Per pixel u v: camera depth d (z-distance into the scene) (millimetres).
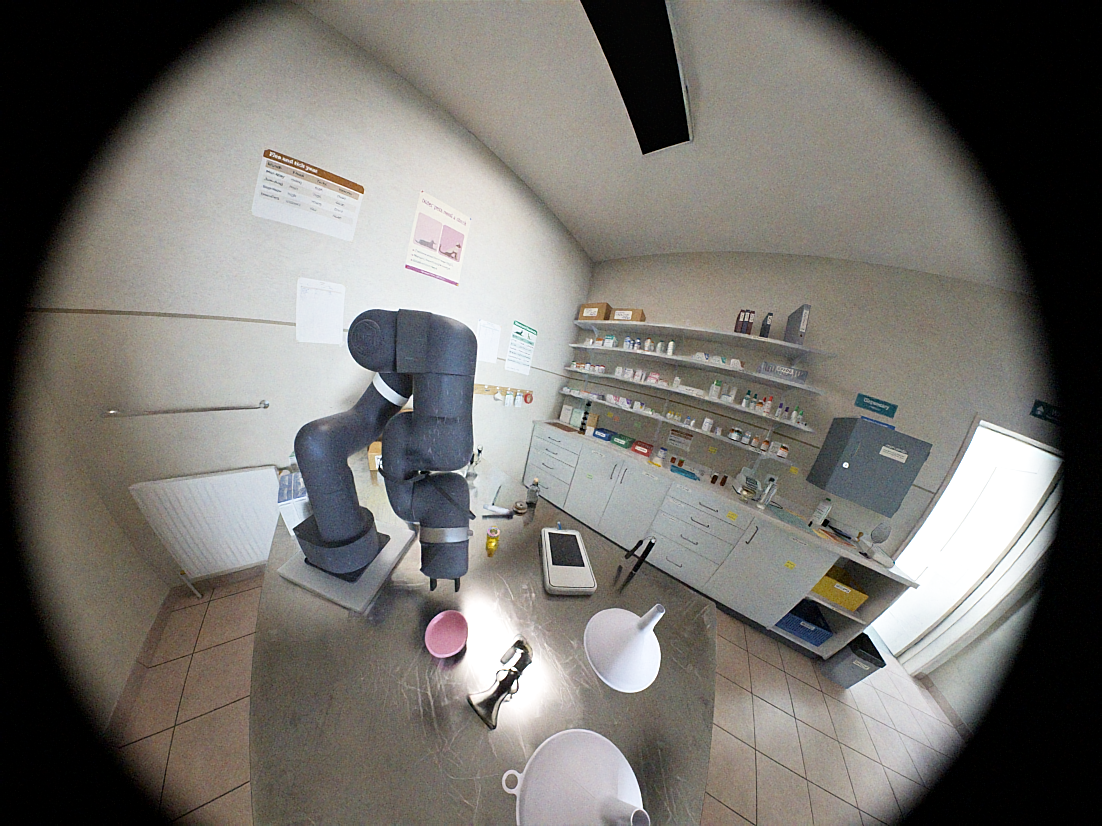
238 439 509
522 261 1283
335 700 116
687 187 705
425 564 238
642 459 1469
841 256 516
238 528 519
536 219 1186
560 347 1992
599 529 1701
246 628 407
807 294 753
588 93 367
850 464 609
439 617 244
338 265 594
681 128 390
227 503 477
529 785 87
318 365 701
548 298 1620
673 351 1391
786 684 487
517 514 591
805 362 862
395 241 711
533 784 87
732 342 1149
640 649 216
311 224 440
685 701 169
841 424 690
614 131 523
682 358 1308
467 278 1071
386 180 532
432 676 183
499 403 1675
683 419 1555
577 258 1667
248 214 269
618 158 672
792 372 829
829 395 778
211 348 352
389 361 196
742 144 353
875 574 449
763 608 816
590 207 1116
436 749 109
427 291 944
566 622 302
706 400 1324
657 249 1366
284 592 195
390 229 667
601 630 266
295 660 130
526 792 81
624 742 131
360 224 570
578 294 1886
